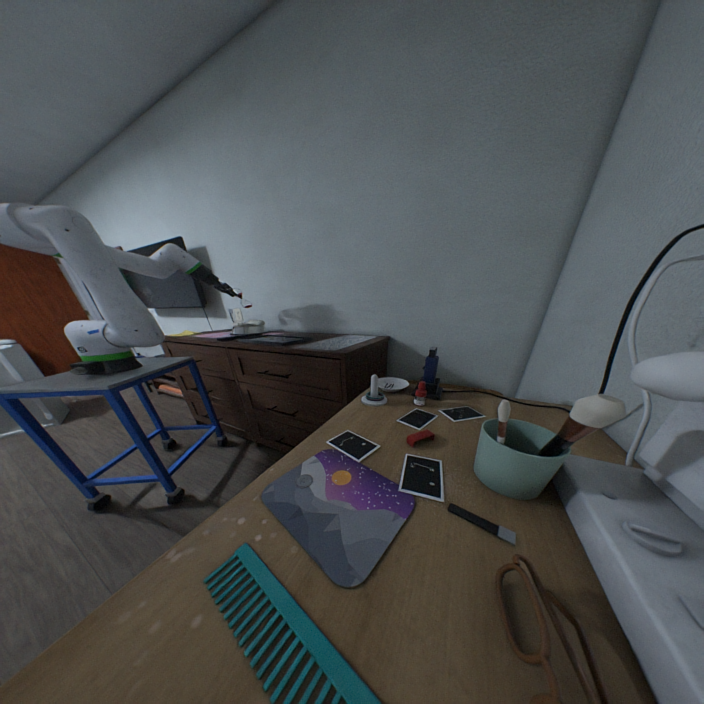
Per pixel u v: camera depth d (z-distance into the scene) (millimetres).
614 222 489
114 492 985
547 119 622
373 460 320
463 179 750
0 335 2349
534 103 620
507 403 211
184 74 1005
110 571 686
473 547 203
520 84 617
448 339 990
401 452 337
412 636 149
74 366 735
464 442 360
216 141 1084
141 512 885
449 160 745
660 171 383
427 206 824
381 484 274
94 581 661
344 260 1050
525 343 868
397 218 882
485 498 254
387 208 883
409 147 776
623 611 151
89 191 1718
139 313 719
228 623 156
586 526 201
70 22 819
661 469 211
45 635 552
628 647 143
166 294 1651
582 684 118
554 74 586
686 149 339
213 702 125
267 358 904
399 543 207
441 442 360
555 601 159
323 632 151
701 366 152
